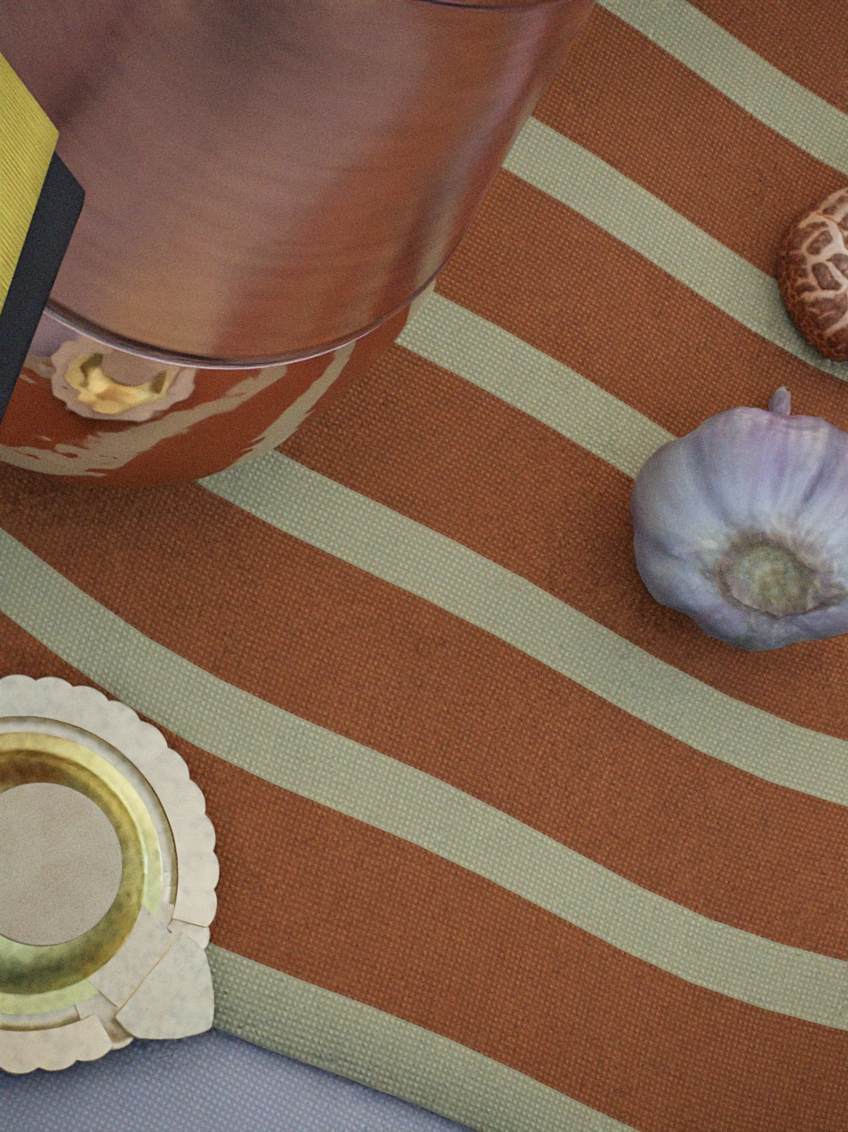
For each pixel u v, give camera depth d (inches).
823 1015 23.18
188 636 21.83
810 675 23.87
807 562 22.06
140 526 21.88
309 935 21.64
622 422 23.72
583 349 23.73
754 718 23.57
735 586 22.32
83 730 21.21
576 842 22.69
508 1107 21.94
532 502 23.23
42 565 21.51
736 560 22.16
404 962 21.88
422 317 23.22
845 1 25.58
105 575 21.68
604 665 23.15
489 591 22.90
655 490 22.31
